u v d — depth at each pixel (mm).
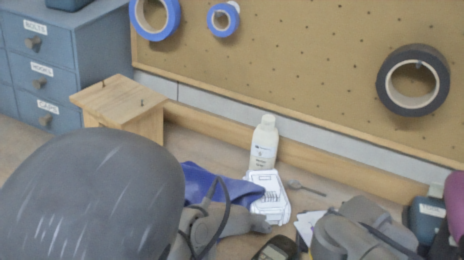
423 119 861
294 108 976
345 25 843
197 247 601
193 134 1134
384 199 987
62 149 288
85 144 294
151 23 1039
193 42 1012
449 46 780
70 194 262
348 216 521
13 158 1014
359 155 987
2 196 272
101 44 991
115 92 957
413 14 782
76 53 928
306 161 1035
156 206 293
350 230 493
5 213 262
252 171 923
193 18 983
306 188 987
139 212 278
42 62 988
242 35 949
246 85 1003
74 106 1007
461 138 846
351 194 993
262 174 927
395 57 768
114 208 267
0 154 1022
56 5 947
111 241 260
